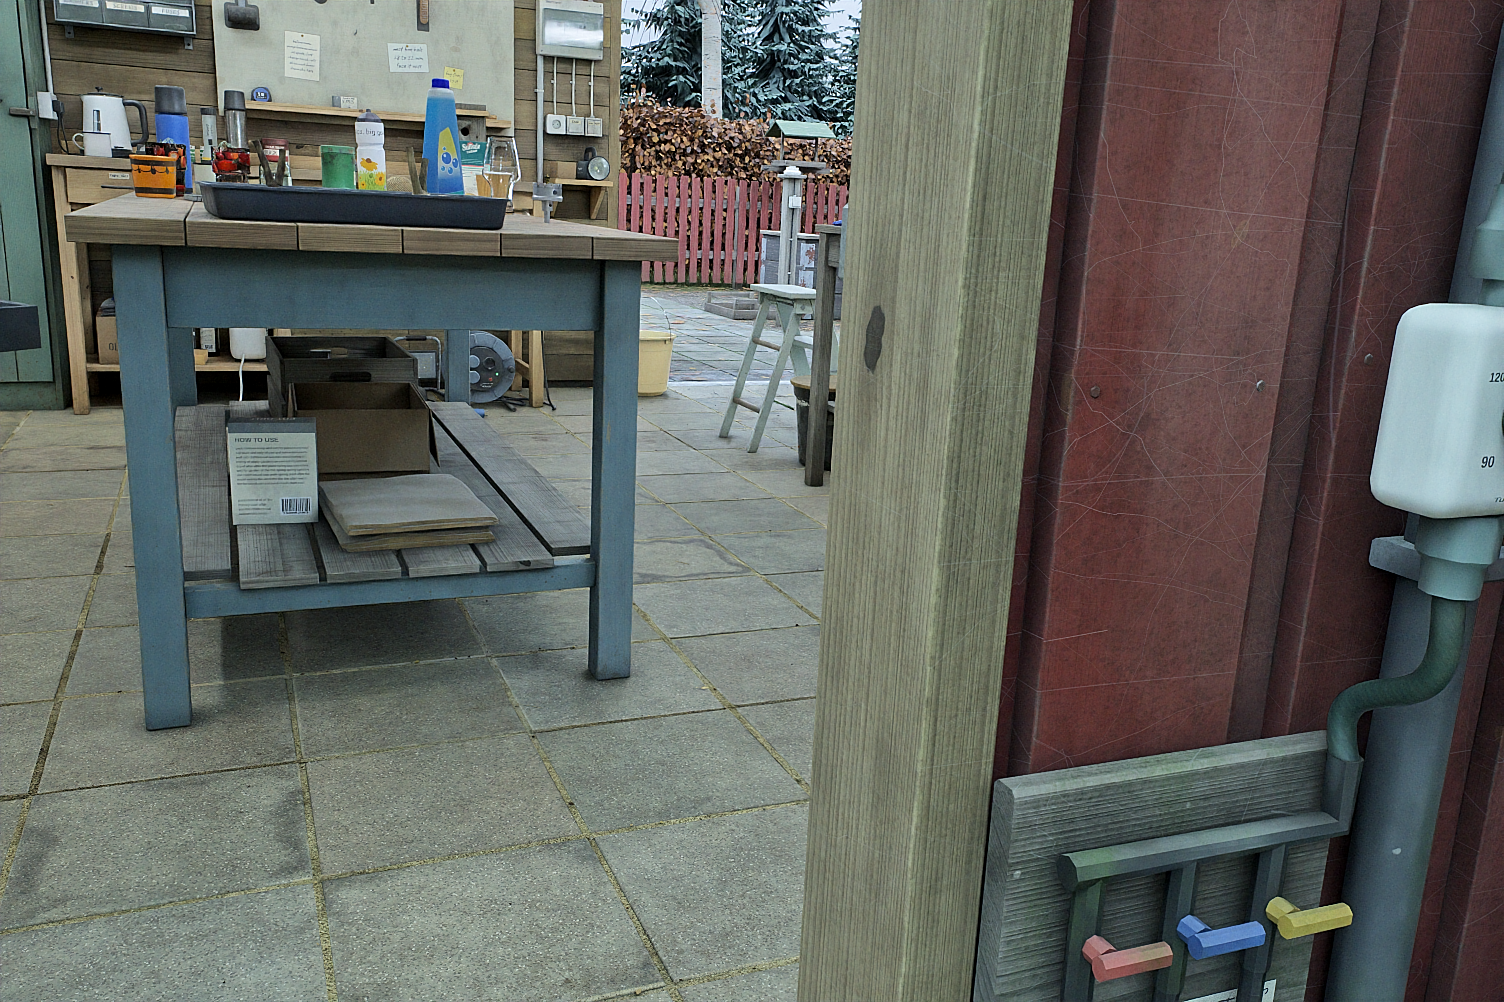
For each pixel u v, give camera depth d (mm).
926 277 589
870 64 629
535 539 2296
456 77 5058
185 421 3194
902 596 625
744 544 3209
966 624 608
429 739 2008
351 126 4978
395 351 3334
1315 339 677
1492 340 559
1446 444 571
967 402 578
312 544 3029
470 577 2154
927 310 589
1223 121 595
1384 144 639
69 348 4354
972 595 605
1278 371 646
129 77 4655
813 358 3824
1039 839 634
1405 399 587
